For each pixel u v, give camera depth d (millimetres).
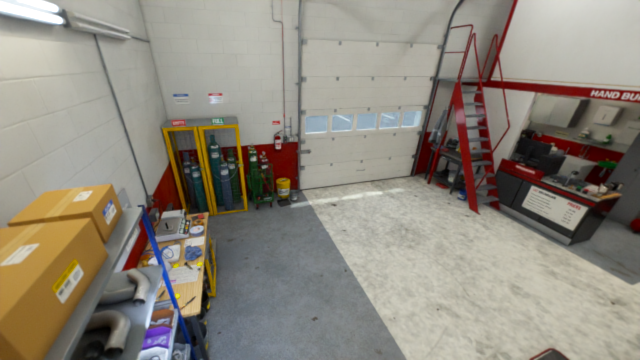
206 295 2970
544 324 2844
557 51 4046
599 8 3548
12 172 1178
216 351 2533
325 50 4495
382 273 3499
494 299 3138
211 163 4595
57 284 766
